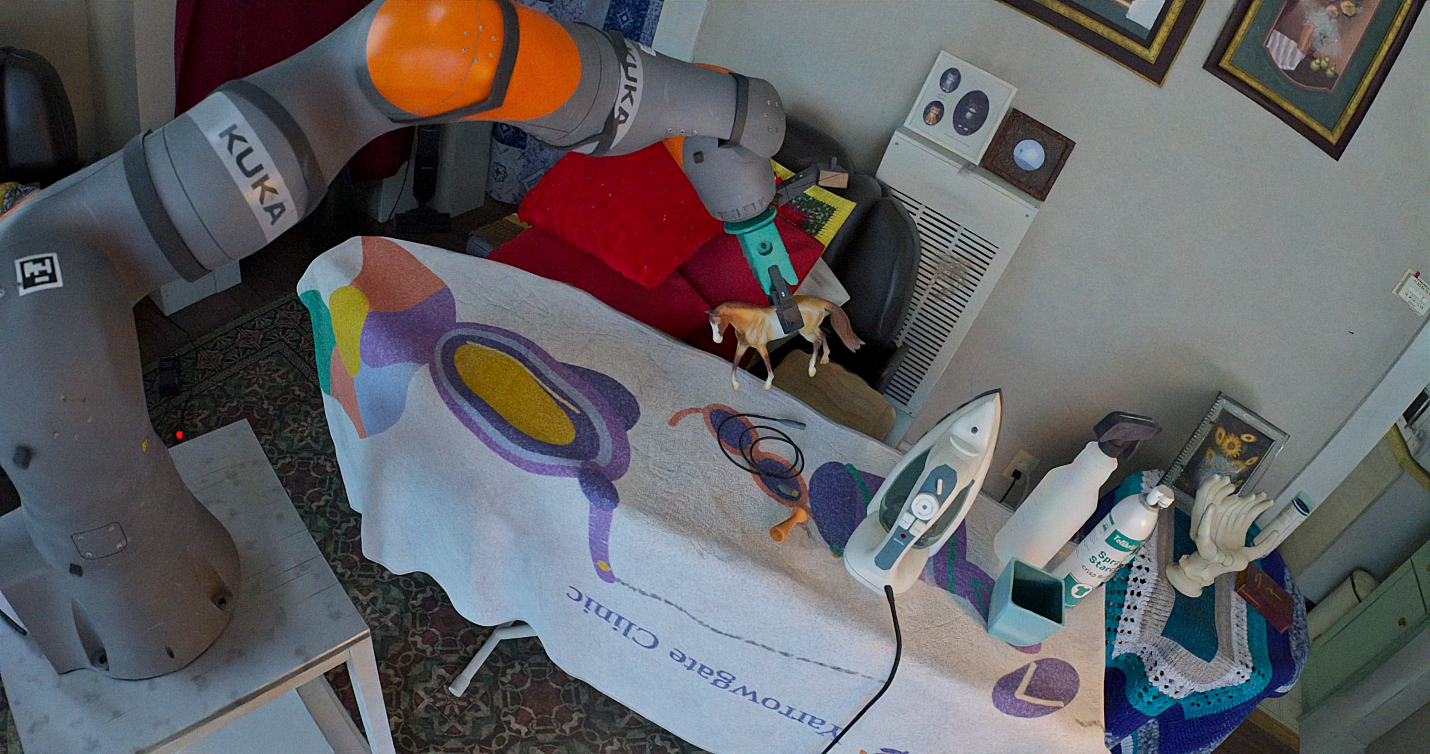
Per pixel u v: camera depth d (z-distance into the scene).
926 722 0.902
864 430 1.386
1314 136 1.276
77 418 0.390
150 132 0.469
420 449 1.032
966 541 1.052
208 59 1.636
